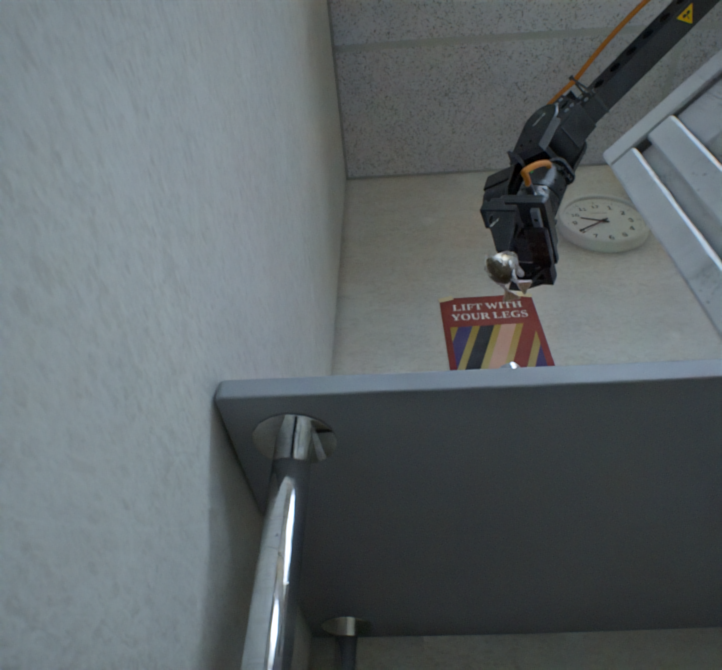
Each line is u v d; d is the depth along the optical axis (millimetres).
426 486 644
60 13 315
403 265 1824
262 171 804
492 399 533
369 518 698
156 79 446
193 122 528
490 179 795
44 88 298
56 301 302
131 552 371
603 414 548
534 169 723
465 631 986
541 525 708
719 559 778
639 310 1588
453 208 2054
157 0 453
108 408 352
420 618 942
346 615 935
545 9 1827
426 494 656
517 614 926
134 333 391
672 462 607
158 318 432
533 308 1624
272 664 410
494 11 1834
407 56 1938
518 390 524
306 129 1248
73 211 322
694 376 512
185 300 489
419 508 680
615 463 608
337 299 1723
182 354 477
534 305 1633
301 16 1246
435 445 587
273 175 878
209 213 564
